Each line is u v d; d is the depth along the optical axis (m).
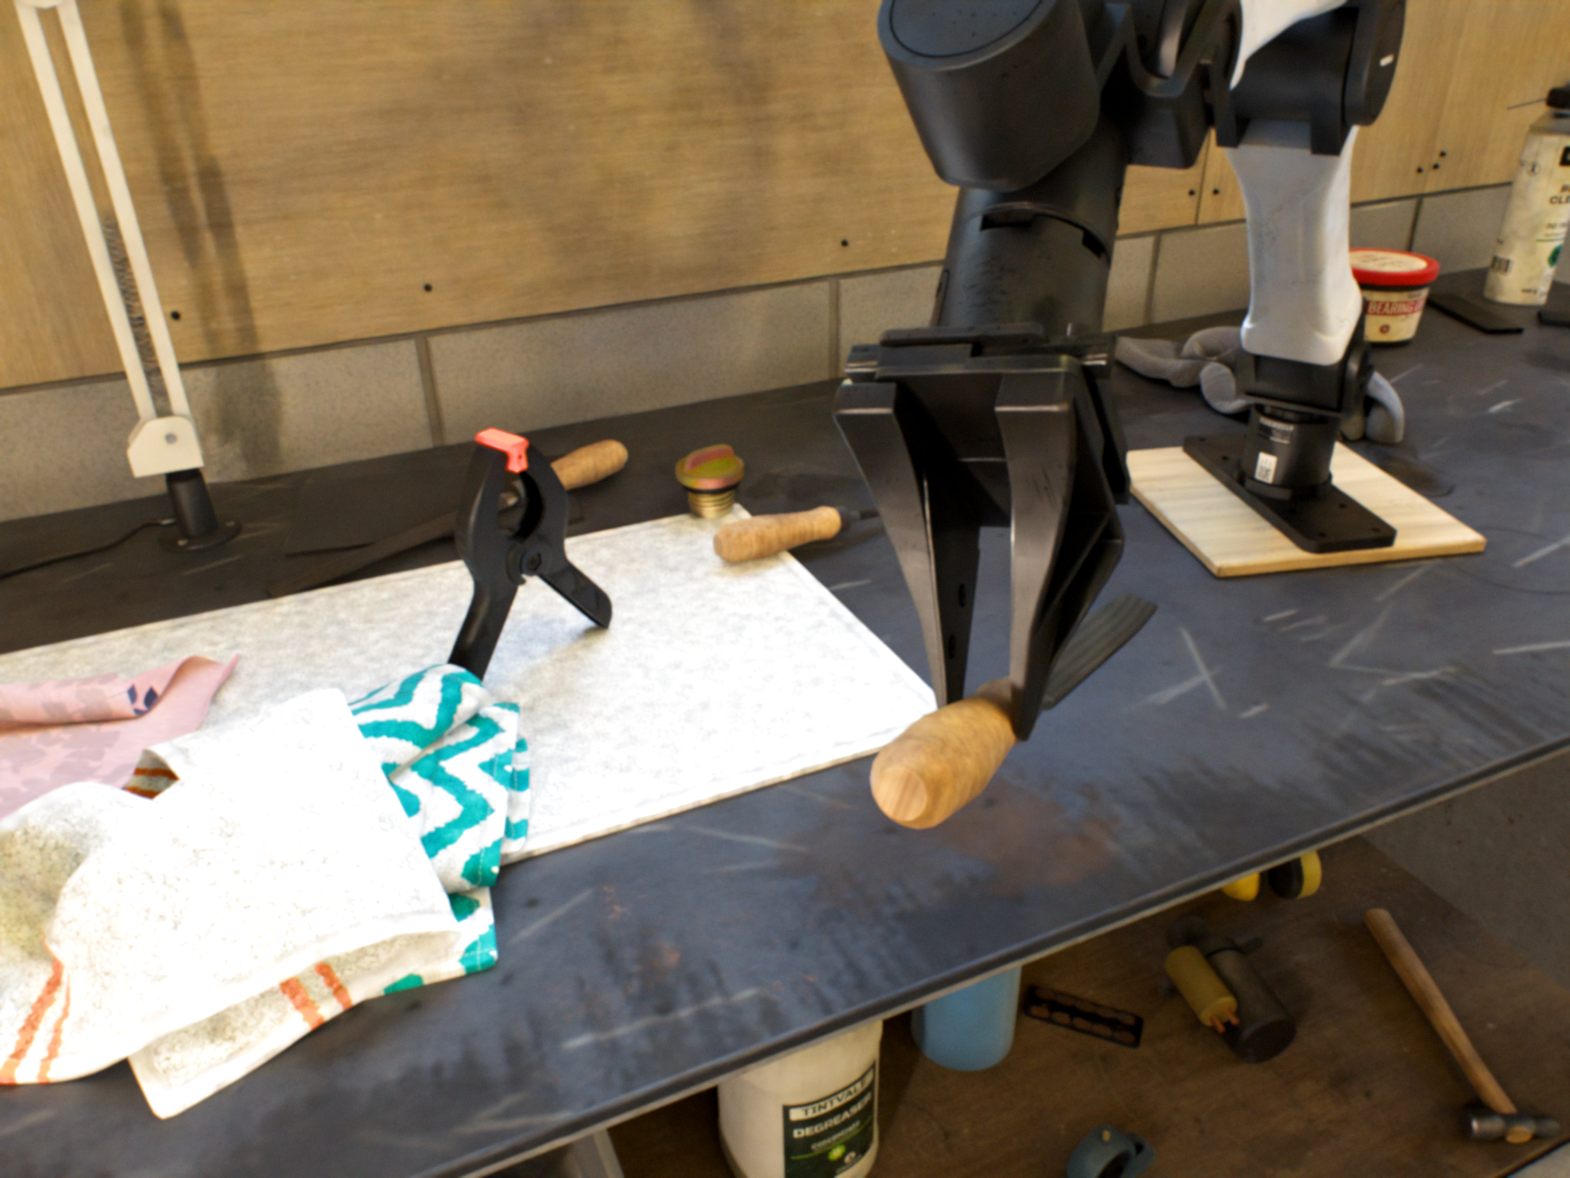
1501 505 0.902
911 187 1.142
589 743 0.652
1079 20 0.342
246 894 0.487
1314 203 0.668
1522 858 1.058
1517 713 0.667
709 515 0.896
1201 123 0.413
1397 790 0.610
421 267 0.987
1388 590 0.792
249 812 0.504
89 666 0.732
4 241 0.859
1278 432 0.855
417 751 0.593
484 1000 0.502
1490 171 1.459
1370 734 0.653
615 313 1.076
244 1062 0.471
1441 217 1.461
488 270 1.011
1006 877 0.560
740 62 1.021
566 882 0.563
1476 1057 1.264
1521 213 1.320
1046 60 0.335
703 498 0.888
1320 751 0.640
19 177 0.846
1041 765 0.634
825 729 0.659
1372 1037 1.317
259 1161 0.437
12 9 0.803
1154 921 1.477
